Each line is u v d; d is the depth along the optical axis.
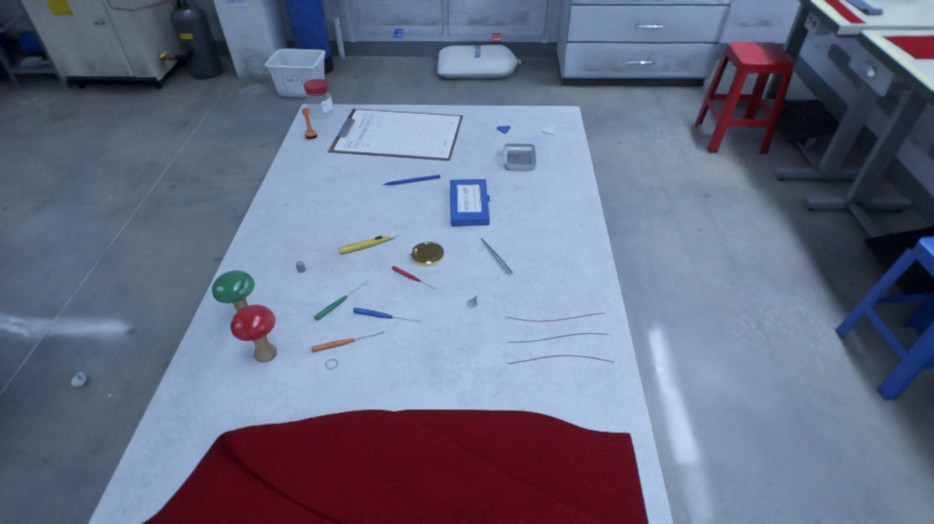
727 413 1.762
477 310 1.043
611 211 2.503
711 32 3.101
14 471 1.648
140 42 3.166
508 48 3.649
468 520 0.737
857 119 2.426
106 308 2.112
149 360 1.935
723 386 1.834
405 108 1.602
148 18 3.218
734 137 2.942
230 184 2.684
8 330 2.039
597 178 2.687
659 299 2.116
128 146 2.941
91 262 2.297
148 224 2.471
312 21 3.299
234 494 0.786
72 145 2.954
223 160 2.835
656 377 1.863
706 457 1.657
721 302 2.102
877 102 2.560
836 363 1.896
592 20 3.081
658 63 3.233
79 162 2.835
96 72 3.301
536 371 0.943
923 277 2.034
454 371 0.944
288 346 0.986
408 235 1.200
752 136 2.947
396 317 1.027
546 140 1.470
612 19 3.073
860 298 2.109
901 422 1.733
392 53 3.702
